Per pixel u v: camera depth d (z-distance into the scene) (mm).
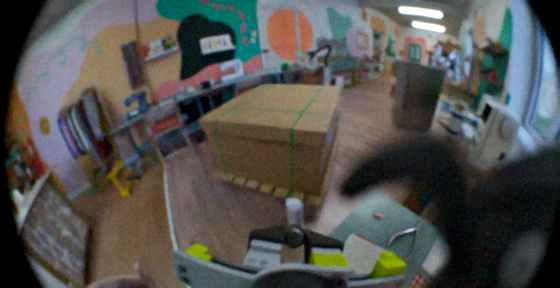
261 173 1245
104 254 612
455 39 3807
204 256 88
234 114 1157
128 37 1172
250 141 1094
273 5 2339
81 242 466
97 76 1055
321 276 69
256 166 1230
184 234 1011
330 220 1095
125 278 176
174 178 1580
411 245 253
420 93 1697
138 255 755
